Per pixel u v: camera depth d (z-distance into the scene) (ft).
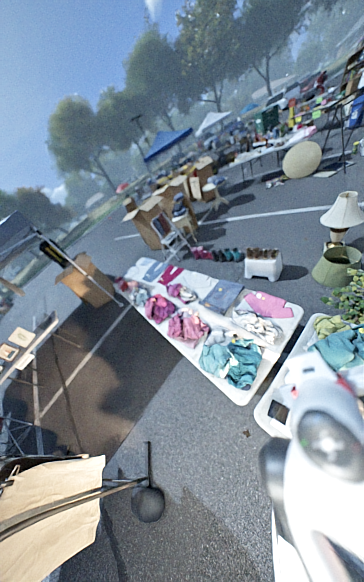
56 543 1.842
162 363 5.890
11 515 1.656
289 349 4.138
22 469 2.333
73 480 2.450
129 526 3.096
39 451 5.687
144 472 3.780
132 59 61.199
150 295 5.834
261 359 2.586
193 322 3.631
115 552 2.893
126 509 3.349
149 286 6.365
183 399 4.661
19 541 1.640
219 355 2.688
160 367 5.815
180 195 10.742
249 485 2.779
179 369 5.397
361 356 1.795
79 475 2.578
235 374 2.643
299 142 8.699
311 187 8.598
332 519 0.450
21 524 1.581
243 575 2.125
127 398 5.585
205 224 12.213
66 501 2.180
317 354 0.858
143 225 11.671
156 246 13.051
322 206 7.091
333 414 0.481
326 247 5.479
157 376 5.621
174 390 4.983
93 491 2.612
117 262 16.675
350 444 0.411
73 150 69.315
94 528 2.281
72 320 12.624
